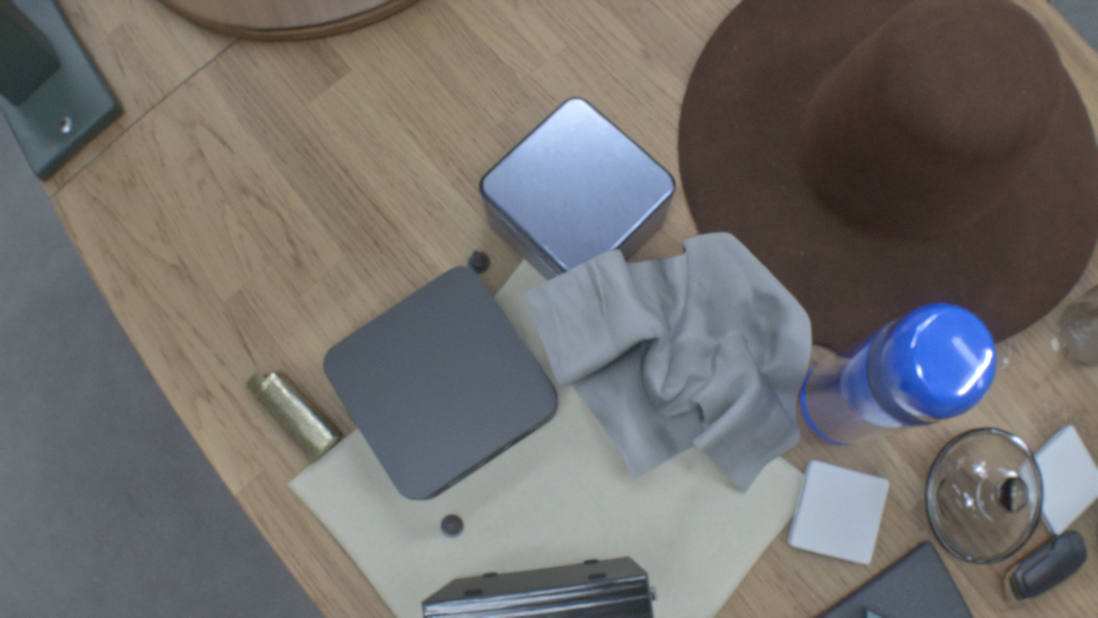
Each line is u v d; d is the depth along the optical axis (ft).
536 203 1.883
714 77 2.183
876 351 1.507
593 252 1.855
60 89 2.167
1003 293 2.025
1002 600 1.873
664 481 1.961
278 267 2.097
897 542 1.917
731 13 2.195
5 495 4.508
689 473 1.964
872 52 1.769
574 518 1.943
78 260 4.863
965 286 2.041
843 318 2.029
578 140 1.920
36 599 4.357
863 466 1.963
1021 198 2.100
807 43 2.209
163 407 4.641
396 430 1.847
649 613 1.446
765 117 2.157
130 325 2.065
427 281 2.084
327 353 1.890
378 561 1.920
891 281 2.049
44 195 4.975
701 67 2.185
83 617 4.339
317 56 2.240
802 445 1.978
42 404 4.646
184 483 4.536
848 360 1.668
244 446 1.990
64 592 4.372
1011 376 2.009
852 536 1.893
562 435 1.989
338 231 2.117
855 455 1.970
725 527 1.932
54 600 4.359
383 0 2.182
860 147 1.850
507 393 1.864
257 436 1.996
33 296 4.811
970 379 1.357
